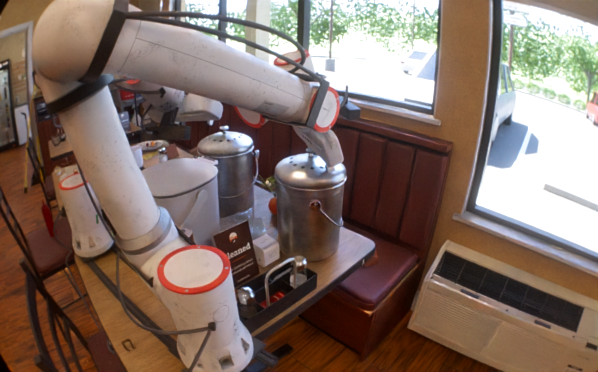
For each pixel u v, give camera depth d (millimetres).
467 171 1215
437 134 1264
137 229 461
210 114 706
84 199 704
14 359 850
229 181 975
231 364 487
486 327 1091
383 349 1368
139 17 242
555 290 969
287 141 1763
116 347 517
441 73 1162
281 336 1446
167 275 429
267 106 445
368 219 1513
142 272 489
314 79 496
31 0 2065
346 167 1533
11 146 4148
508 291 1112
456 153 1228
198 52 320
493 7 945
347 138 1492
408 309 1569
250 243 769
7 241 1755
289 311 684
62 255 1122
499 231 1160
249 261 772
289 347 1348
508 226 1192
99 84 336
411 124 1334
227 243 720
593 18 602
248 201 1049
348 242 938
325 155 686
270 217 1055
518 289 1056
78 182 700
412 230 1361
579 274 914
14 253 1649
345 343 1300
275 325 649
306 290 725
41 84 288
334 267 833
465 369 1190
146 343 549
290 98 462
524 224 1157
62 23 200
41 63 221
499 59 1017
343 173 795
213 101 705
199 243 820
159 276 425
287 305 685
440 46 1122
